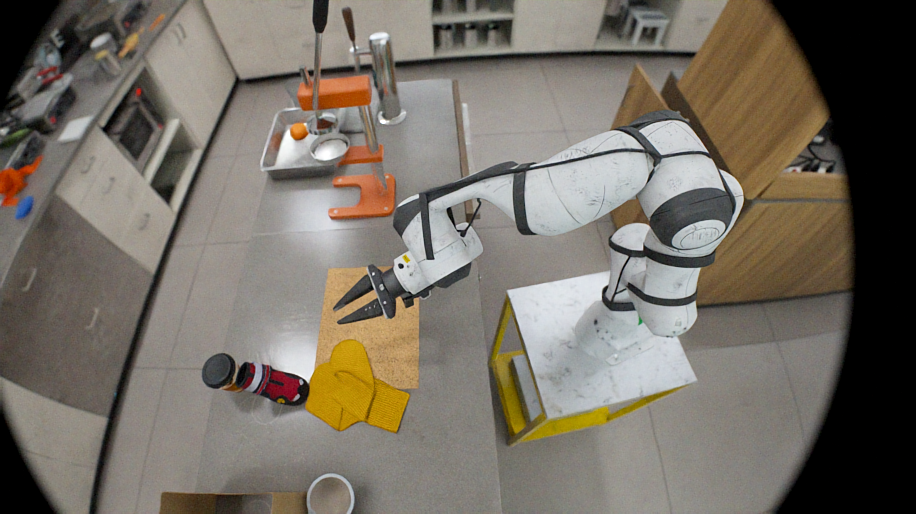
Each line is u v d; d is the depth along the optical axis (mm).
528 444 1619
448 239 675
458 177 1250
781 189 1054
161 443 1731
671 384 964
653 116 518
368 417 872
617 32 3056
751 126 1062
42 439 1308
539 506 1486
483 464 808
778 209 1130
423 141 1354
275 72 3114
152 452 1710
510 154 2533
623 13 2819
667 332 702
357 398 887
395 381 916
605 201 490
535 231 560
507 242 2171
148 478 1645
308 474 825
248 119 2994
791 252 1363
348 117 1456
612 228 2160
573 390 984
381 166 1110
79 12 2151
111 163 1833
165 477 1646
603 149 472
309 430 875
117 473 1659
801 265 1455
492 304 1979
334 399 885
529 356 1043
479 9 2844
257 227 1211
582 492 1496
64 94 1722
